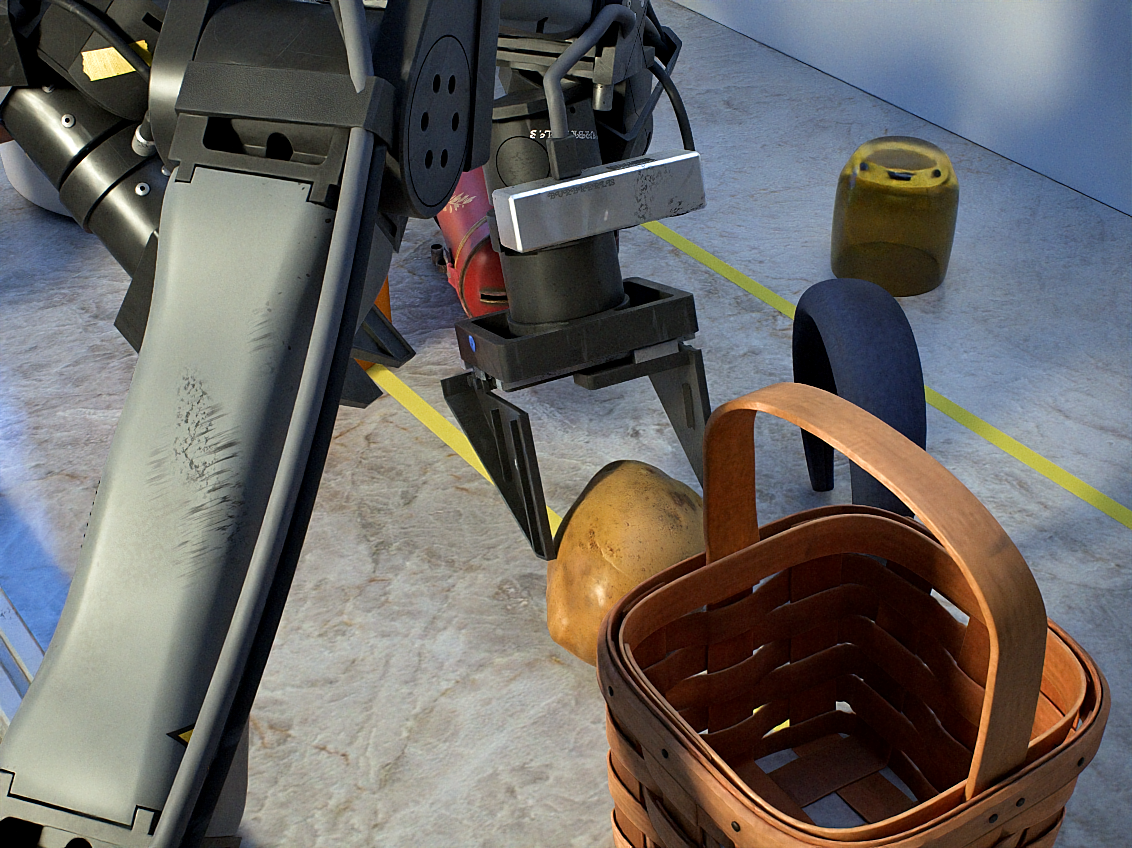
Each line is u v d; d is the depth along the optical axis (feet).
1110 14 3.574
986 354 3.247
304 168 1.574
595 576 2.394
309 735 2.406
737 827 1.786
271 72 1.585
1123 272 3.512
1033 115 3.851
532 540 2.506
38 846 1.490
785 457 2.967
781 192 3.824
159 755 1.463
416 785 2.325
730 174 3.901
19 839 1.497
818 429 1.743
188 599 1.505
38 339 3.306
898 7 4.088
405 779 2.335
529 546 2.762
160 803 1.453
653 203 2.288
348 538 2.781
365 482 2.910
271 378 1.552
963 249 3.597
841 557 2.240
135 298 2.400
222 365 1.556
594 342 2.444
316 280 1.570
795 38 4.443
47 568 2.719
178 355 1.568
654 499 2.477
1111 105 3.656
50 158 2.368
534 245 2.237
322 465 1.474
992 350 3.259
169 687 1.484
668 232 3.665
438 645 2.563
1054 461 2.954
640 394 3.136
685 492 2.547
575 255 2.447
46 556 2.745
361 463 2.957
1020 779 1.803
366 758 2.368
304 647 2.560
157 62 1.636
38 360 3.242
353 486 2.900
